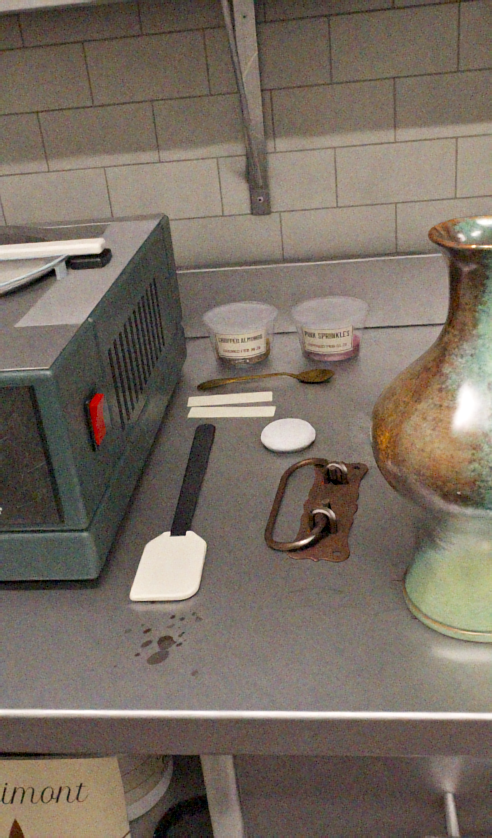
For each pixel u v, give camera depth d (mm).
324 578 653
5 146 1078
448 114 1005
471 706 524
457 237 518
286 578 658
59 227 964
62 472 611
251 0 965
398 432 522
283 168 1055
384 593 630
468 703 527
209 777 619
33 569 657
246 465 824
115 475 716
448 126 1012
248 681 563
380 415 545
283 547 683
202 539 706
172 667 582
